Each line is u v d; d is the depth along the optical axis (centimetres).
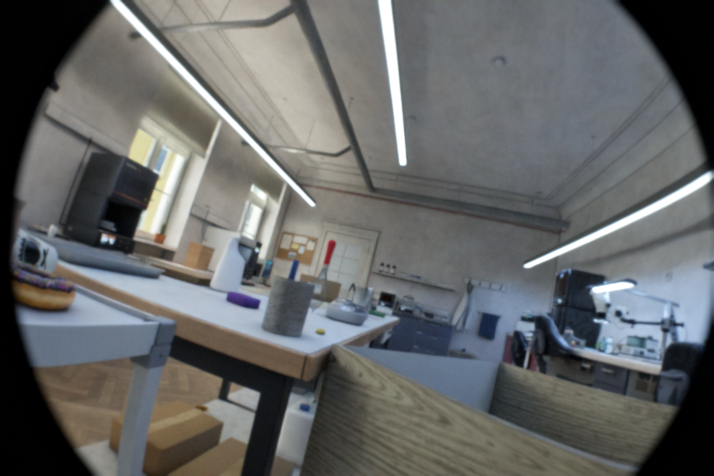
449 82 313.2
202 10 278.5
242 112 447.1
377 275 589.3
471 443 29.5
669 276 249.5
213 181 423.6
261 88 399.7
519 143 384.7
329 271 609.1
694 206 226.5
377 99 371.9
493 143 401.0
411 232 595.4
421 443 33.8
